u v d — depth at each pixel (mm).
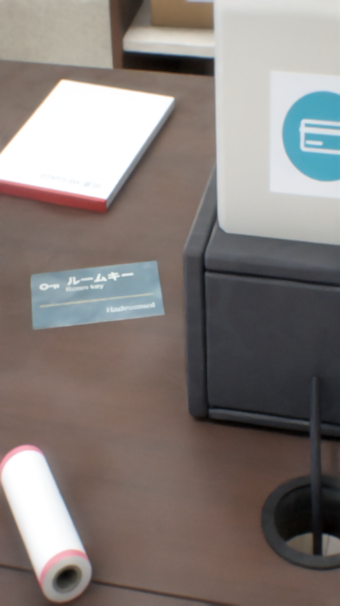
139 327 800
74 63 2745
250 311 681
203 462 706
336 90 626
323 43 617
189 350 704
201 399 719
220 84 642
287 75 629
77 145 957
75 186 913
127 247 868
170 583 641
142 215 897
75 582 632
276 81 632
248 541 661
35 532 638
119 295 825
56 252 867
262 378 701
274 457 707
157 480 697
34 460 674
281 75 630
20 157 947
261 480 694
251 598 632
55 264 856
